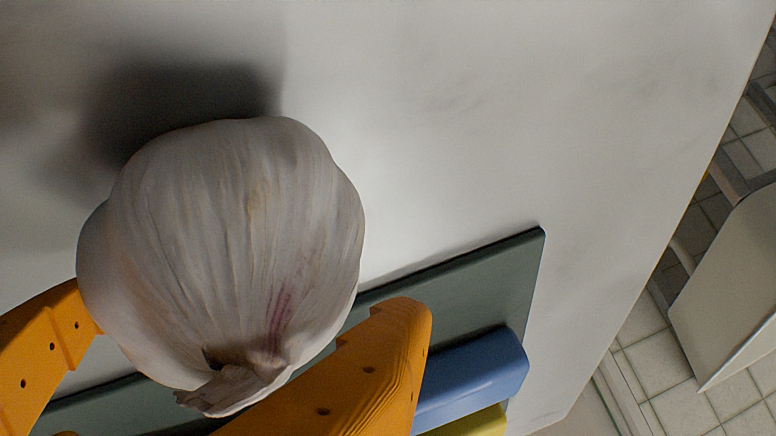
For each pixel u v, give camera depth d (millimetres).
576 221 199
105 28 90
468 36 121
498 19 120
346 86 120
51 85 93
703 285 1350
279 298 95
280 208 95
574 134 160
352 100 123
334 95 121
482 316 221
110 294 95
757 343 1528
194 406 86
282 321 97
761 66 1940
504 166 160
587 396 1662
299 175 98
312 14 104
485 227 181
